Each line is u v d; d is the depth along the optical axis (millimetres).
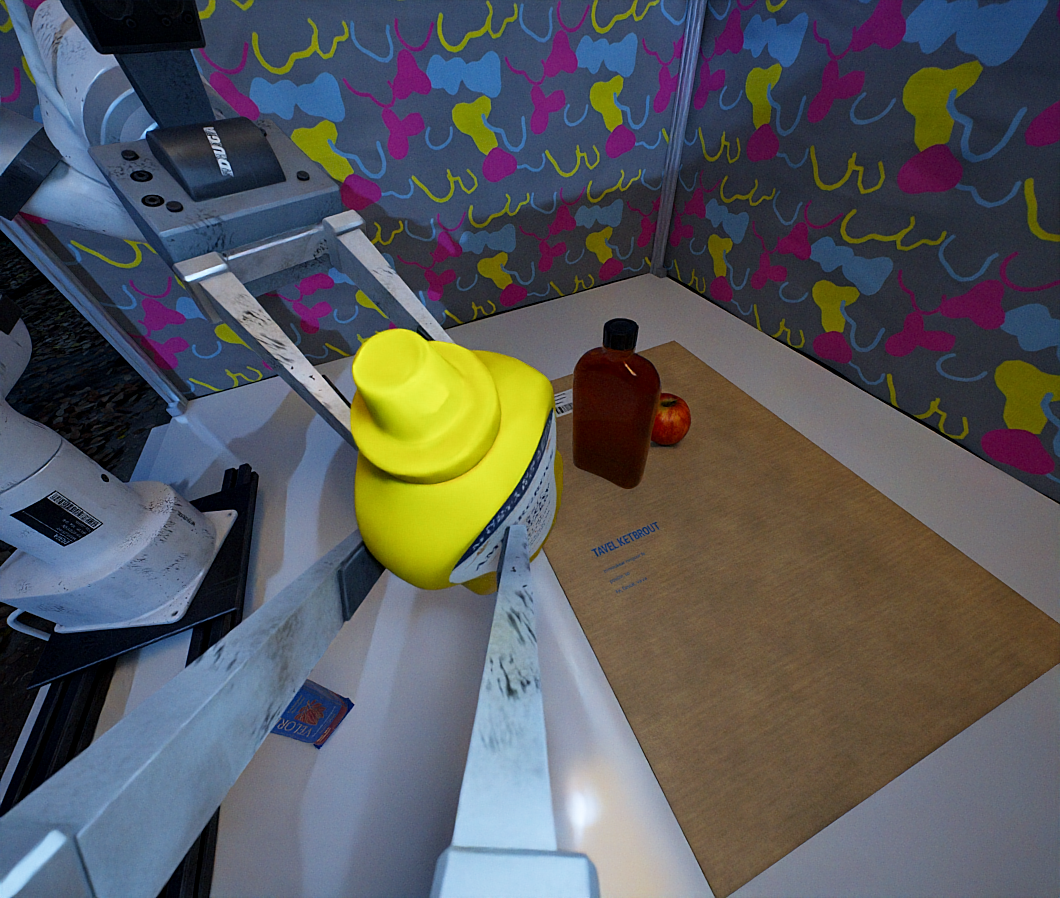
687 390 610
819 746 304
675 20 628
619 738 321
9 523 304
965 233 432
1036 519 420
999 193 400
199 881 277
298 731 298
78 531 335
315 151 570
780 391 596
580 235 802
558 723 332
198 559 414
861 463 490
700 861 268
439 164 637
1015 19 360
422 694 356
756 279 688
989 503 438
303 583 116
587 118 672
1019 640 341
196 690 79
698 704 329
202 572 417
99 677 379
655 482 493
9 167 213
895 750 298
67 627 386
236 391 725
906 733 305
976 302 443
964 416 486
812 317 624
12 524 306
